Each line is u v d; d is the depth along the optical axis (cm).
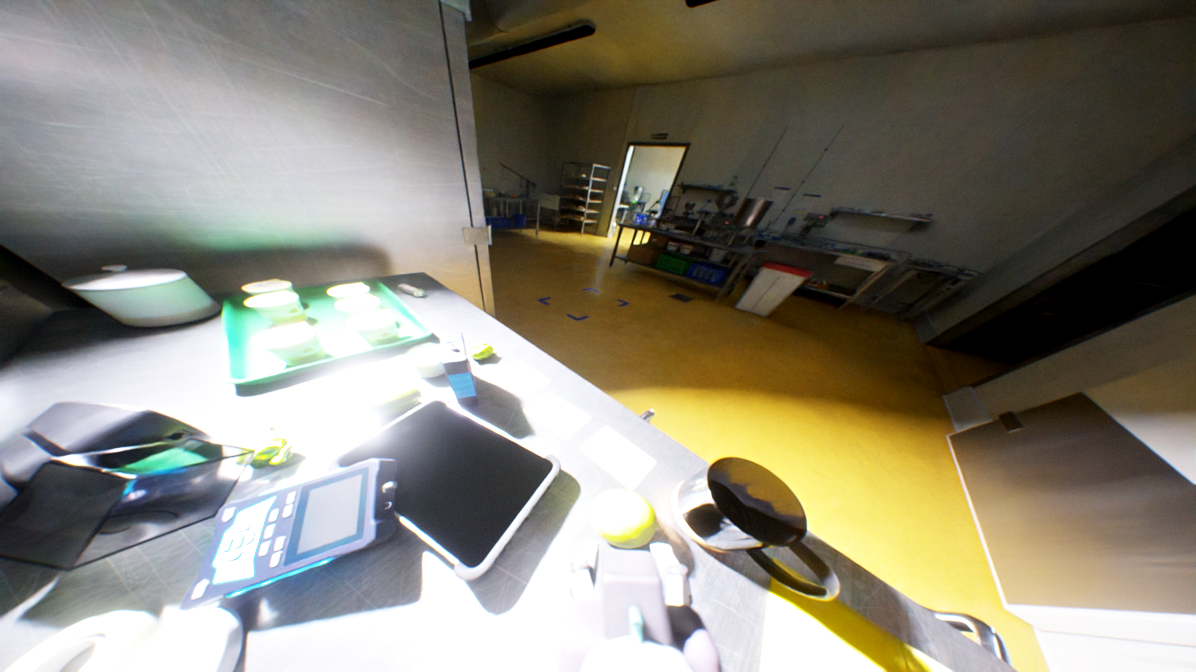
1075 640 75.1
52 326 44.8
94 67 44.2
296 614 20.3
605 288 312.6
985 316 239.8
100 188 51.1
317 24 54.8
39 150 45.6
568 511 28.8
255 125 57.7
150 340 44.5
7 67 40.5
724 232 392.9
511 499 26.7
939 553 97.8
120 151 50.1
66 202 49.9
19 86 41.7
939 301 327.0
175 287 46.6
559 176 640.0
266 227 68.5
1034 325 272.1
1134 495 81.3
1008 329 269.5
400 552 24.2
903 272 321.7
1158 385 96.9
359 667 18.5
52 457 21.2
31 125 44.0
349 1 55.5
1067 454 102.0
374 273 91.9
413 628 20.3
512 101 549.2
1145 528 75.1
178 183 56.2
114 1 42.2
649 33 291.9
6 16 38.5
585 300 272.9
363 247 84.9
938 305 322.0
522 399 42.5
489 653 19.7
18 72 41.1
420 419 33.6
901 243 326.7
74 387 35.1
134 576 21.0
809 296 384.4
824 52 284.8
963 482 124.5
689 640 8.7
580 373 166.5
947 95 262.9
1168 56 197.8
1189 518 70.9
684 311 277.7
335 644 19.2
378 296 67.8
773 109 347.8
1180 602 63.2
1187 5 180.6
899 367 223.1
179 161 54.7
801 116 334.1
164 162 53.7
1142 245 350.1
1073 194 243.9
